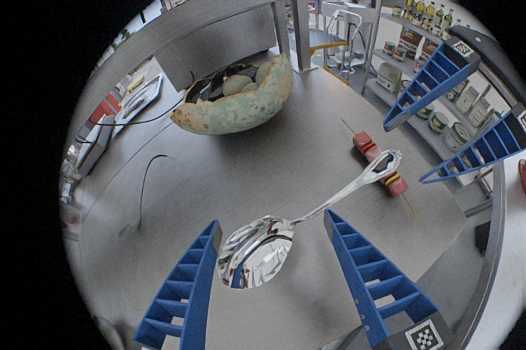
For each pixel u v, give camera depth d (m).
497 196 0.261
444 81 0.099
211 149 0.340
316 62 1.929
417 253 0.243
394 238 0.256
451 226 0.253
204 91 0.330
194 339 0.061
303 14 0.265
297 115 0.358
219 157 0.330
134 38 0.130
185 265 0.097
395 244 0.252
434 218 0.261
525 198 0.214
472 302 0.198
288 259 0.255
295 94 0.387
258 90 0.218
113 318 0.187
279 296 0.235
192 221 0.284
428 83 0.119
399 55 0.989
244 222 0.279
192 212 0.290
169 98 0.459
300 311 0.225
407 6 0.657
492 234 0.237
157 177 0.328
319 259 0.253
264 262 0.163
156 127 0.401
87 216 0.307
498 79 0.066
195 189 0.307
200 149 0.343
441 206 0.268
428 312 0.071
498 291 0.158
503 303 0.143
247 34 0.388
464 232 1.055
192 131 0.256
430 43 0.798
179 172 0.326
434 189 0.281
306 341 0.206
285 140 0.334
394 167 0.165
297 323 0.218
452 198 0.272
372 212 0.274
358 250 0.116
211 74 0.478
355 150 0.318
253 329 0.215
